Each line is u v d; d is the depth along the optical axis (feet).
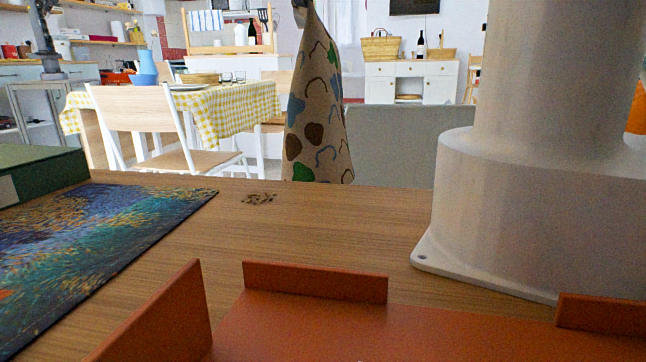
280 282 0.638
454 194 0.702
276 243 0.844
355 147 2.015
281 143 9.447
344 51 28.377
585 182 0.541
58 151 1.258
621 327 0.527
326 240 0.853
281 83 8.753
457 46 13.099
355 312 0.591
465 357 0.499
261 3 15.622
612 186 0.525
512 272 0.640
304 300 0.623
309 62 1.393
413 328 0.554
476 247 0.675
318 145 1.404
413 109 1.981
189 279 0.461
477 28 12.757
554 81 0.582
